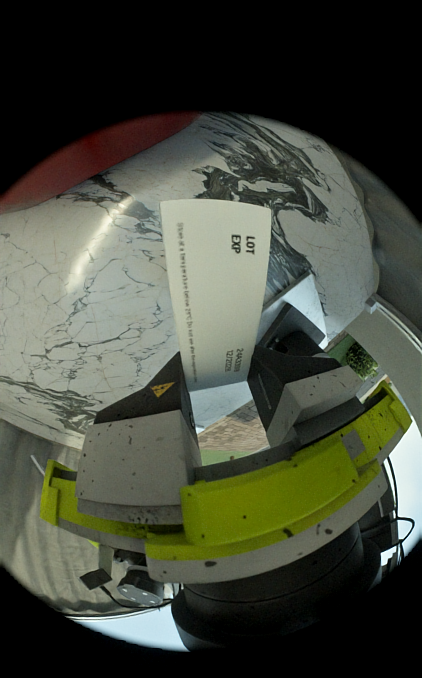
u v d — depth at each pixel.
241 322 0.058
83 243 0.095
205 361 0.071
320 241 0.123
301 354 0.200
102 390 0.276
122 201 0.072
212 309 0.052
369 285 0.171
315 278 0.175
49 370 0.204
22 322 0.122
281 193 0.074
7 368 0.156
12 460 0.228
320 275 0.170
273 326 0.221
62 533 0.210
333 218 0.083
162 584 0.076
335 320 0.250
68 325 0.163
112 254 0.119
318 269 0.162
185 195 0.083
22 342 0.143
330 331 0.274
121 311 0.177
